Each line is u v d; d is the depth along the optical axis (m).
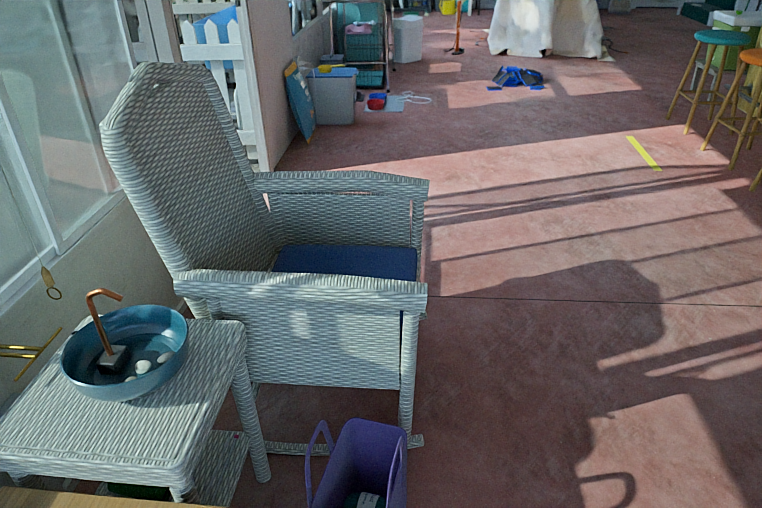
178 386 1.087
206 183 1.469
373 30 4.848
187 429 0.994
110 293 1.007
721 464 1.521
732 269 2.350
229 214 1.567
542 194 3.022
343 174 1.720
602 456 1.563
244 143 3.358
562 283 2.300
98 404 1.049
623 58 5.770
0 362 1.257
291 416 1.727
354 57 5.540
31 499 0.969
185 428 0.996
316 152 3.651
